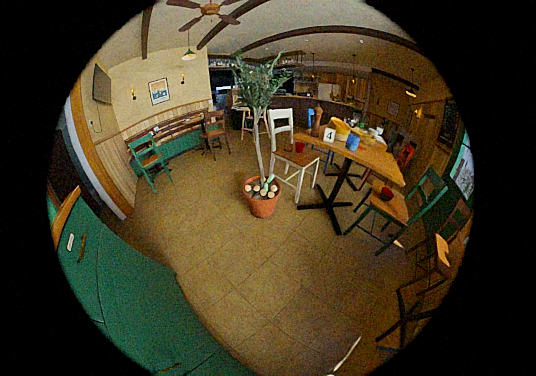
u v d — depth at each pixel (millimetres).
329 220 1041
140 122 1564
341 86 3232
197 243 910
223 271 746
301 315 484
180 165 2019
